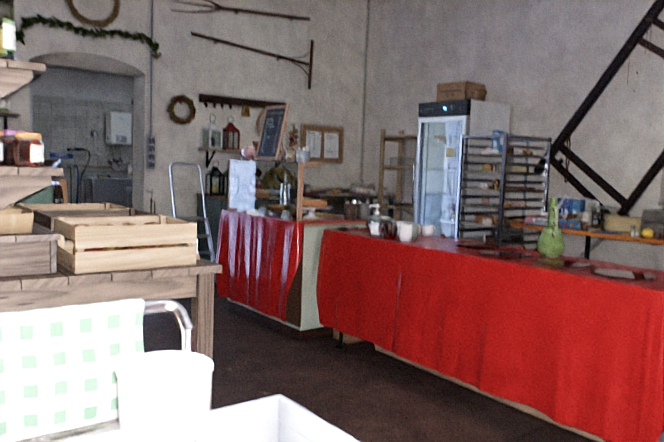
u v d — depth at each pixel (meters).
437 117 5.533
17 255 1.805
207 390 0.822
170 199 5.960
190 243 2.093
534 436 2.673
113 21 5.451
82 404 0.932
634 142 4.759
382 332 3.470
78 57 5.404
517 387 2.708
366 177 7.354
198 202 6.103
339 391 3.123
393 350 3.364
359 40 7.238
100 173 8.412
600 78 4.752
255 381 3.223
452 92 5.661
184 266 2.083
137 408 0.776
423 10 6.545
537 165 4.968
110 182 7.919
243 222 4.402
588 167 4.924
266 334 4.121
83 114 8.219
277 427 0.739
